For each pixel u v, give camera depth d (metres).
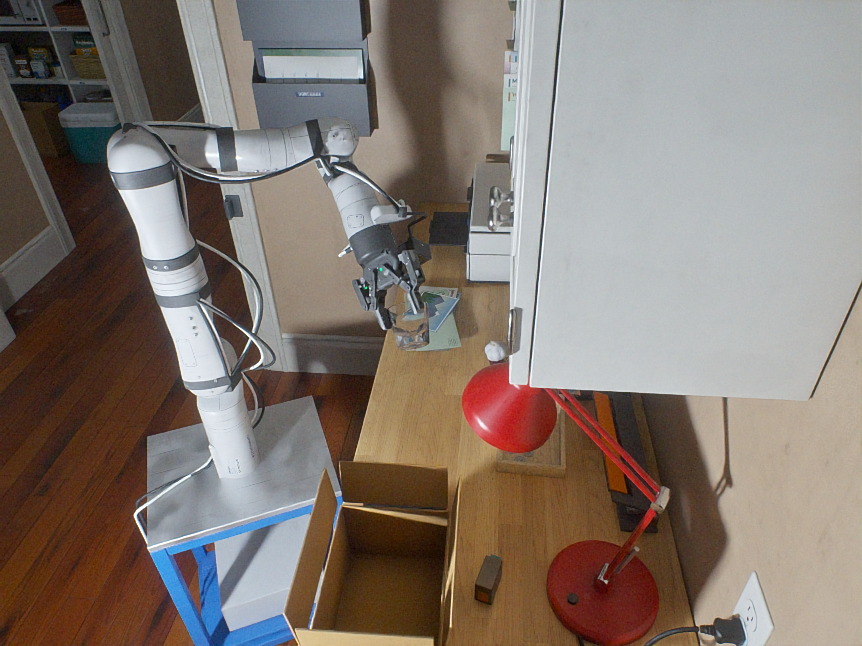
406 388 1.380
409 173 2.053
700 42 0.452
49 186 3.238
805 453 0.645
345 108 1.880
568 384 0.653
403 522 0.993
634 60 0.463
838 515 0.580
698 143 0.495
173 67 4.430
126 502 2.087
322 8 1.723
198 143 1.034
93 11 3.613
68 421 2.391
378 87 1.899
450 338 1.494
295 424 1.514
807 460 0.641
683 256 0.554
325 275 2.320
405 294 1.657
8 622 1.767
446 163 2.021
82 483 2.154
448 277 1.733
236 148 1.032
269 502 1.334
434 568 1.030
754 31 0.445
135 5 3.946
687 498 1.018
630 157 0.506
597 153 0.507
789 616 0.664
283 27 1.761
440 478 0.945
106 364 2.655
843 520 0.572
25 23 4.196
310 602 0.836
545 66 0.473
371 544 1.035
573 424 1.285
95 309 2.978
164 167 0.967
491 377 0.856
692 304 0.582
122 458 2.240
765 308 0.578
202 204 3.847
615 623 0.936
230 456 1.345
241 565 1.614
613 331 0.609
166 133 1.020
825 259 0.543
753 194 0.515
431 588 1.002
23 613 1.788
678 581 1.008
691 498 0.998
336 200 1.095
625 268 0.567
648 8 0.442
